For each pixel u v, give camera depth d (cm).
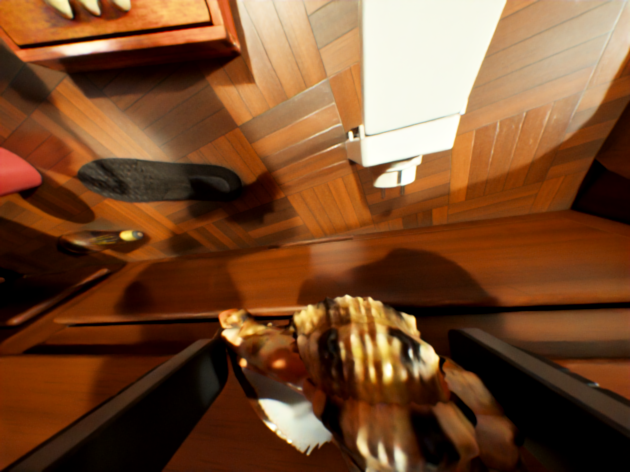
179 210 30.8
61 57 15.3
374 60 8.4
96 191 28.3
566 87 17.3
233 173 24.4
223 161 24.2
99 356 17.4
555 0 13.8
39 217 33.6
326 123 20.4
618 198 22.0
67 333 23.9
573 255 17.1
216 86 18.5
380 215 29.6
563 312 14.3
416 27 7.6
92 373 15.8
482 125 19.9
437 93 9.6
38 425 12.9
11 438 12.4
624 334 12.3
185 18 13.4
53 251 41.6
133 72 18.0
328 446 9.2
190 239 36.3
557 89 17.4
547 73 16.7
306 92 18.5
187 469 9.5
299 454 9.2
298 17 14.9
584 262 16.1
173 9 13.1
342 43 15.9
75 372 16.2
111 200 29.9
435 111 10.3
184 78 18.1
